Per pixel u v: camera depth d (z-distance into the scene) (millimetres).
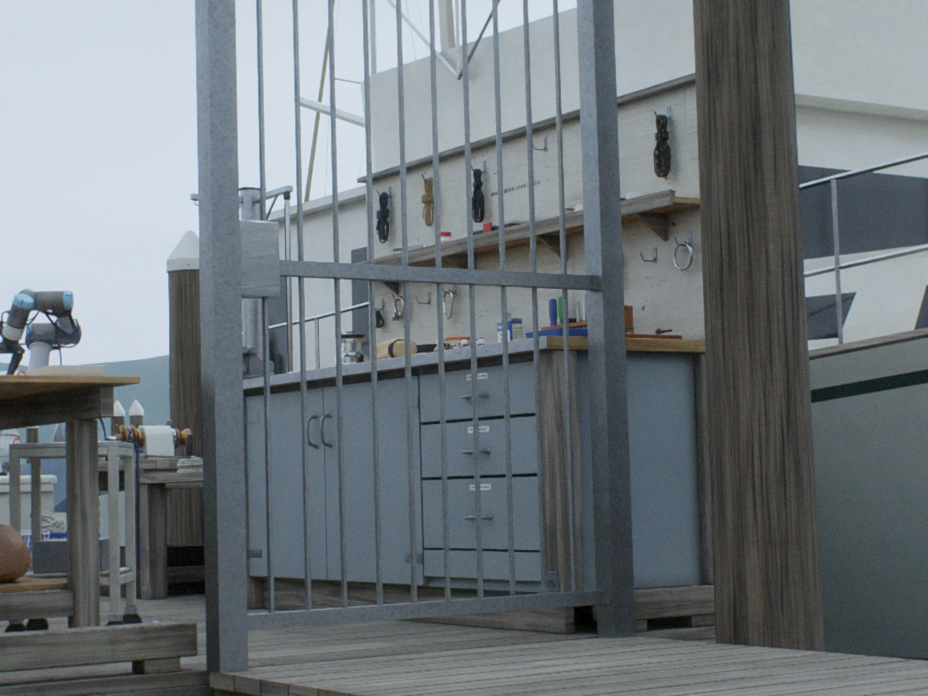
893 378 6926
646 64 9023
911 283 7643
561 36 9507
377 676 4450
